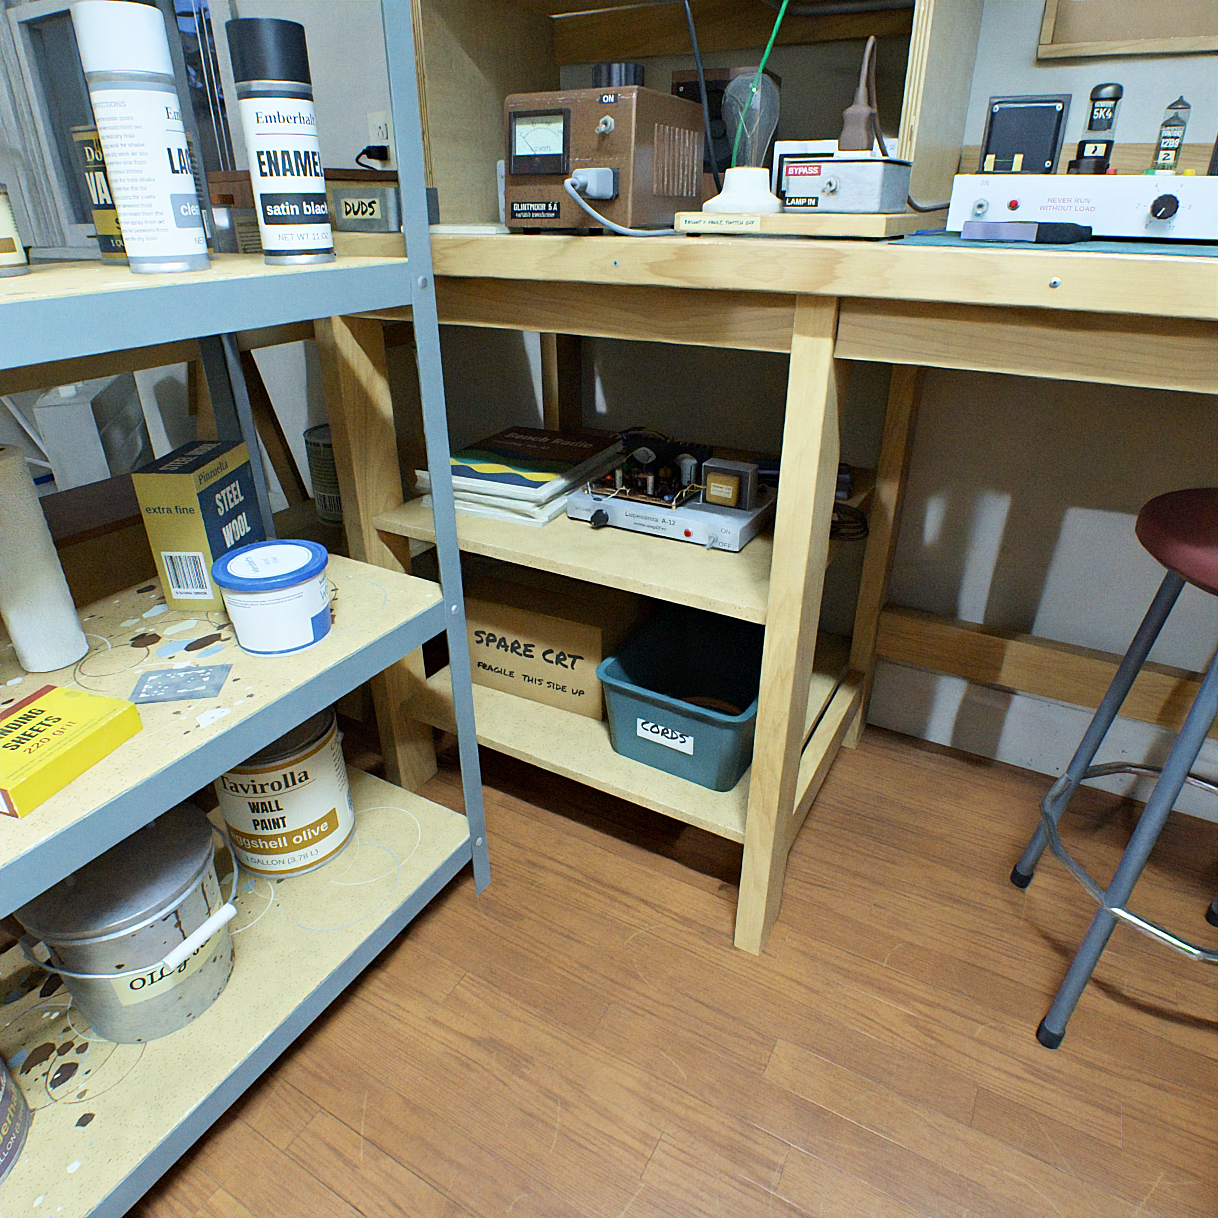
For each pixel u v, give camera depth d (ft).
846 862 4.029
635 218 2.546
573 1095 2.970
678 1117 2.895
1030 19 3.376
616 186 2.485
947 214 3.656
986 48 3.495
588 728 4.044
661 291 2.571
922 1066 3.060
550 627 3.989
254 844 3.345
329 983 3.007
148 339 1.888
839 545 3.694
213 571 2.627
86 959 2.498
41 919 2.439
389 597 3.121
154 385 7.656
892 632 4.504
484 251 2.691
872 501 4.204
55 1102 2.545
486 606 4.135
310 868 3.459
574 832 4.232
